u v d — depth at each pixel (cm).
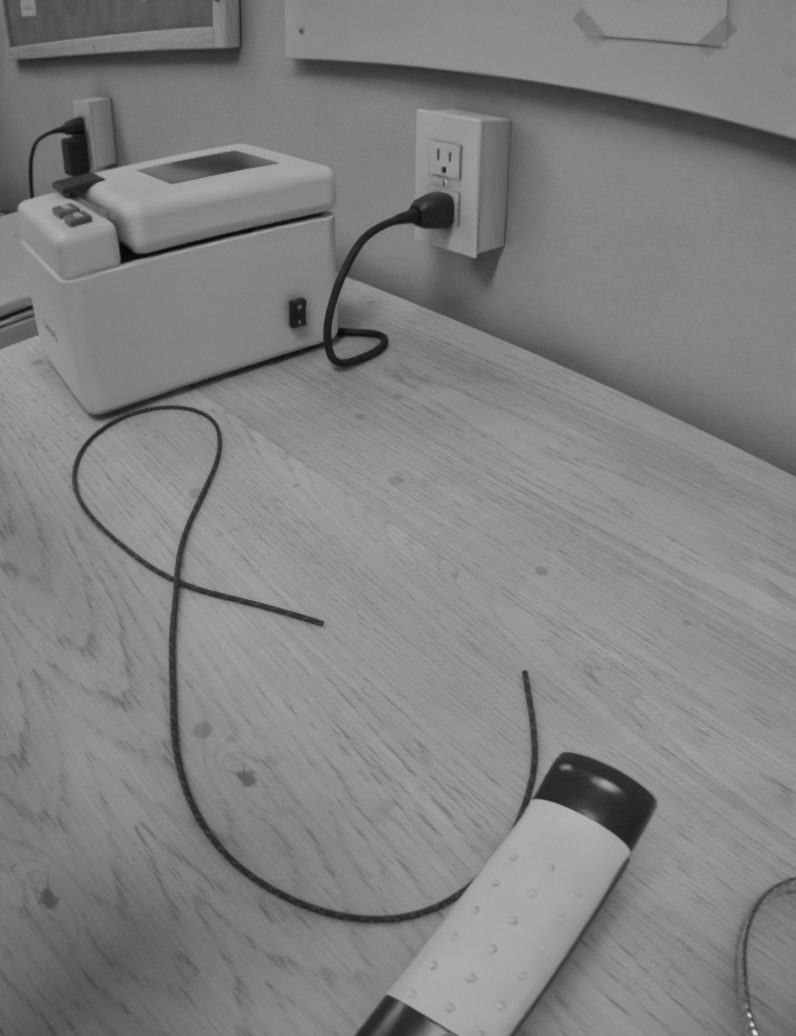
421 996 18.1
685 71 42.9
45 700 33.6
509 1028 17.6
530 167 57.8
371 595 40.2
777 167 43.1
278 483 48.2
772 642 37.3
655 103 45.7
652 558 42.8
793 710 33.6
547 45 49.4
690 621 38.7
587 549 43.4
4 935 23.9
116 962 23.7
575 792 22.2
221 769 31.2
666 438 53.3
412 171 67.3
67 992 22.4
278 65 74.2
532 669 36.2
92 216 49.1
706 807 29.6
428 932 25.5
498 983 18.1
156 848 27.9
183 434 52.8
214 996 23.0
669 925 25.3
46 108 126.1
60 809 28.9
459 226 60.7
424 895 26.8
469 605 39.7
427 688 35.2
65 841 27.7
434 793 30.6
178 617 38.5
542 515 45.9
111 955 23.9
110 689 34.5
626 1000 22.9
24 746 31.3
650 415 55.9
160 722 33.1
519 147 57.6
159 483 48.0
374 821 29.5
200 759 31.6
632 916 25.7
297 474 49.0
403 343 64.8
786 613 39.0
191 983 23.3
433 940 19.5
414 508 46.3
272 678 35.5
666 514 46.1
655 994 23.0
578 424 54.5
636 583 41.1
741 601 39.8
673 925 25.3
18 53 122.3
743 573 41.7
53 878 26.2
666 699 34.5
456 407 56.1
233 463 49.9
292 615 38.6
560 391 58.4
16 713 32.8
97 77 105.8
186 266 52.2
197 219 50.9
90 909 25.3
